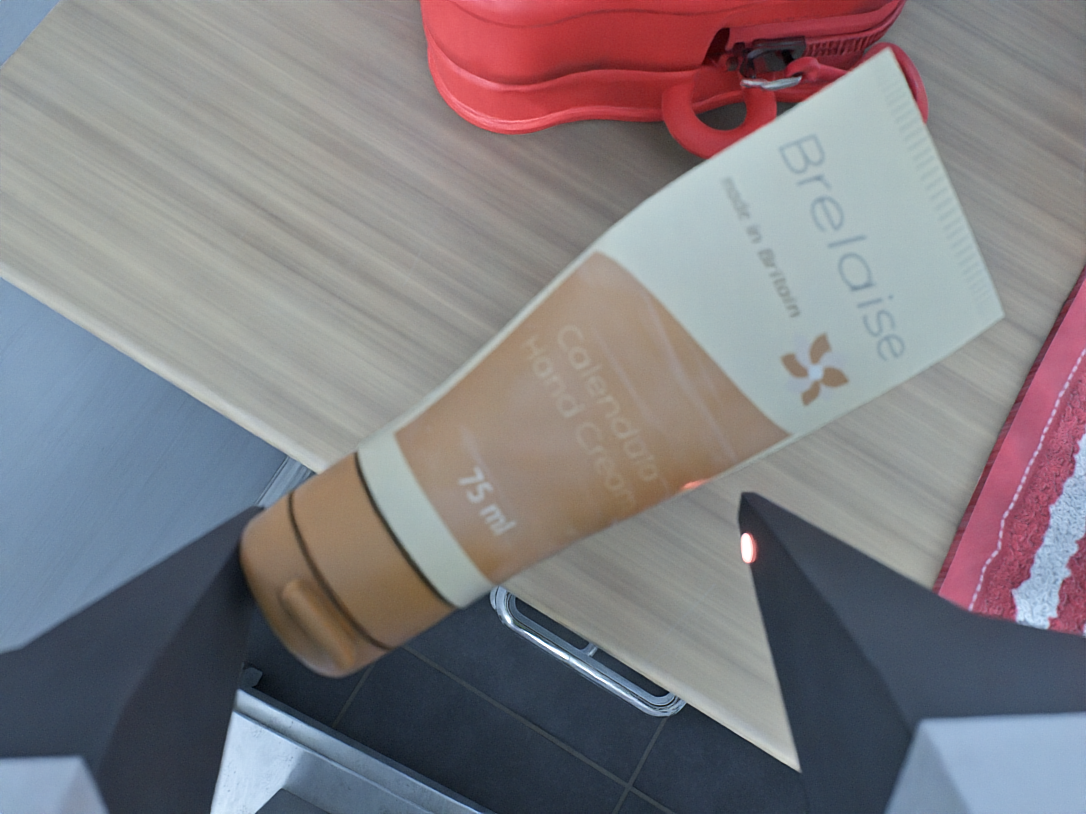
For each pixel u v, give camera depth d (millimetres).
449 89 230
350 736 968
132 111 232
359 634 117
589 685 1000
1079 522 224
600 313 122
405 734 973
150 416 569
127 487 597
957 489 228
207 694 109
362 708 975
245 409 218
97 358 474
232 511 837
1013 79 257
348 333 224
